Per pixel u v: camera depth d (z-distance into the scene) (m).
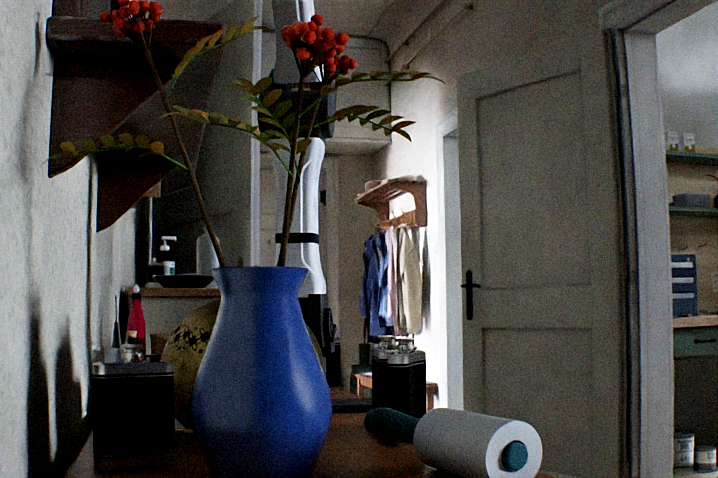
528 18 3.955
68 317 0.804
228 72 2.848
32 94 0.558
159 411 0.628
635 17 2.953
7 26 0.453
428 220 5.490
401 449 0.710
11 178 0.492
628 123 3.062
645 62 3.114
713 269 3.943
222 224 2.821
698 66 4.088
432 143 5.421
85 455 0.661
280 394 0.532
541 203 3.364
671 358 3.019
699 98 4.067
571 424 3.166
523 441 0.540
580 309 3.149
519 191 3.472
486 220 3.632
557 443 3.219
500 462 0.530
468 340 3.671
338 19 6.042
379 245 5.910
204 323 0.706
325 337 0.974
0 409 0.452
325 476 0.595
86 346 0.988
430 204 5.452
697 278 3.913
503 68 3.558
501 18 4.286
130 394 0.615
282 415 0.529
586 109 3.162
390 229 5.761
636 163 3.040
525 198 3.441
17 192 0.514
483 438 0.535
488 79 3.635
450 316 5.071
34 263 0.589
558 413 3.226
